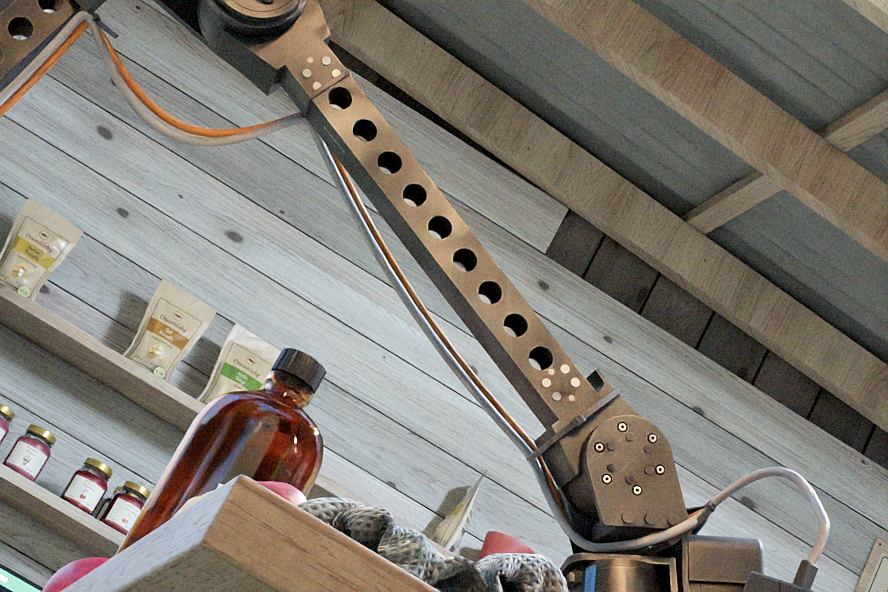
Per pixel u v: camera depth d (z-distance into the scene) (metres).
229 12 1.475
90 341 4.173
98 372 4.284
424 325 1.515
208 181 4.498
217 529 0.878
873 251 4.203
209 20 1.502
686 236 4.747
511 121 4.681
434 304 4.588
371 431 4.488
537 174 4.674
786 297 4.788
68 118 4.438
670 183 4.740
